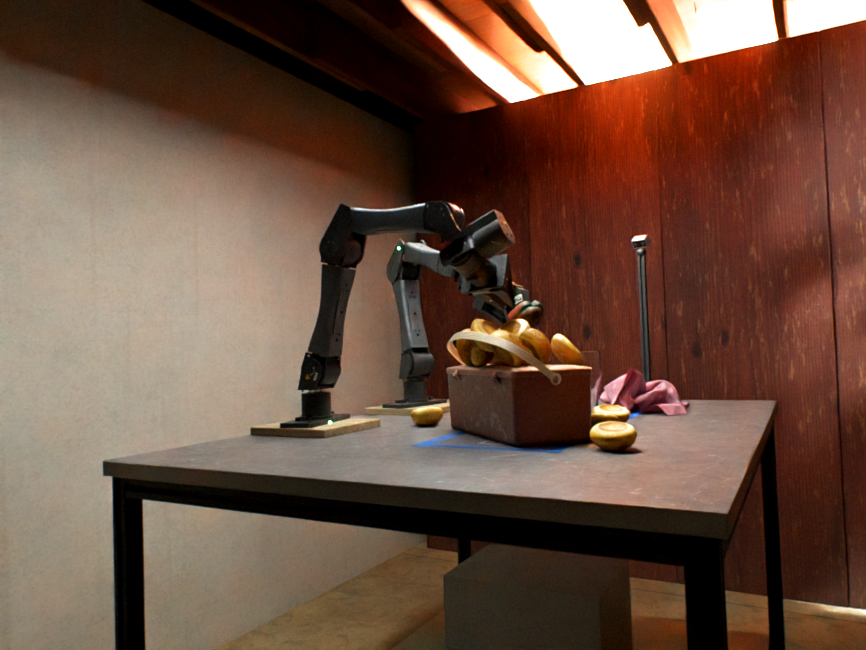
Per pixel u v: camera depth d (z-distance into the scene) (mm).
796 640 2252
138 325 2134
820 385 2557
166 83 2269
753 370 2675
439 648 1774
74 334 1949
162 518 2178
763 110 2667
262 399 2590
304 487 912
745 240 2695
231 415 2451
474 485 823
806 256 2586
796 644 2223
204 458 1114
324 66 2763
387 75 3102
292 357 2747
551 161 3116
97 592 1974
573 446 1108
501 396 1158
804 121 2594
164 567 2176
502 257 1339
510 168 3222
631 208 2927
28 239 1848
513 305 1398
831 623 2376
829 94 2553
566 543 740
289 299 2748
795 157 2608
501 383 1156
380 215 1349
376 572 3087
